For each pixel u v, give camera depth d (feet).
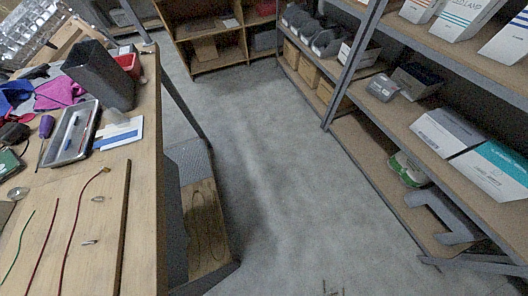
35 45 4.642
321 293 2.850
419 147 2.518
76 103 1.656
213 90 6.022
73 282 0.846
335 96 3.749
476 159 2.071
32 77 1.936
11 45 4.378
